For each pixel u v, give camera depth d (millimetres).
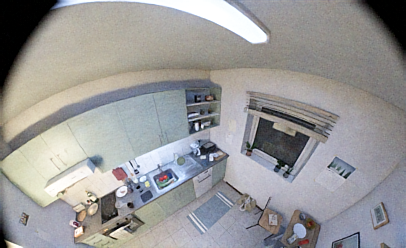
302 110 843
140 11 113
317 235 916
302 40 215
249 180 1965
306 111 779
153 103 967
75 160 614
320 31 123
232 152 2004
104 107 652
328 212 918
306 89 714
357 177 571
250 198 2128
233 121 1649
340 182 738
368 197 457
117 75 742
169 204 1647
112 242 1074
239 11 141
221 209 2084
